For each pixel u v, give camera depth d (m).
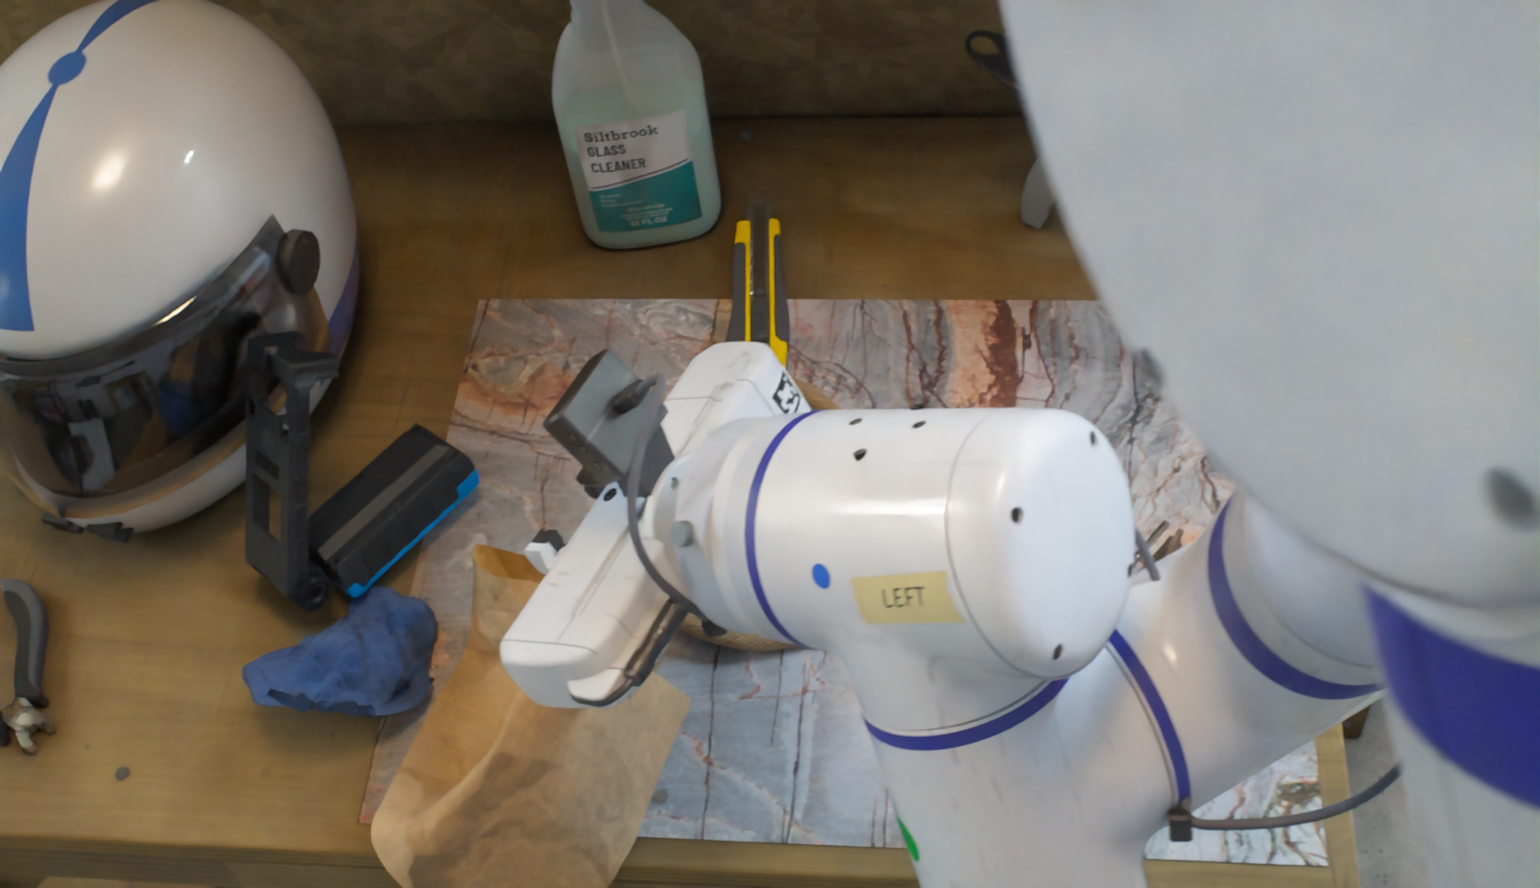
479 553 1.030
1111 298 0.262
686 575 0.764
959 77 1.240
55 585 1.098
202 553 1.101
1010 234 1.188
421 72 1.284
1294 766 0.942
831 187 1.231
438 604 1.059
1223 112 0.210
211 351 1.201
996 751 0.696
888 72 1.243
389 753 1.003
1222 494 1.048
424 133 1.308
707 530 0.743
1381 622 0.259
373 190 1.278
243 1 1.245
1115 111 0.236
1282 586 0.637
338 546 1.043
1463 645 0.234
